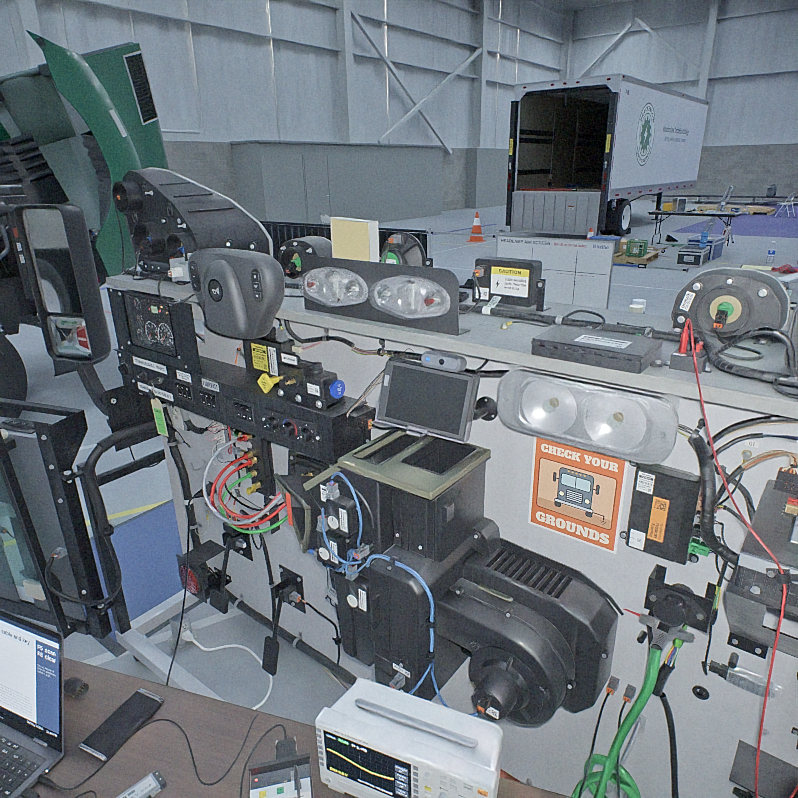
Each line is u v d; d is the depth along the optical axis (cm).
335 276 130.9
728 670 110.7
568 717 141.1
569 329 108.5
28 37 1201.2
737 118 2772.2
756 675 109.4
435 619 123.2
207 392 172.1
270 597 209.3
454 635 124.8
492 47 2607.7
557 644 117.5
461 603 124.2
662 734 126.3
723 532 104.3
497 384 125.2
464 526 129.2
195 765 109.9
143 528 314.5
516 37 2747.0
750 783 107.5
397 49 2131.8
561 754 146.1
